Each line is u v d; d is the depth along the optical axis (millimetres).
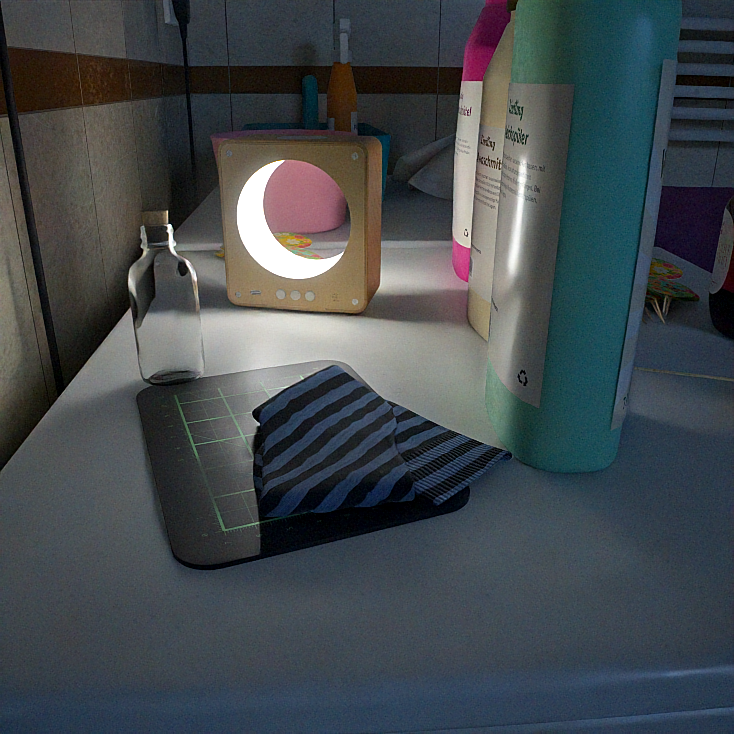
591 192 272
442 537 280
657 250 761
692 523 288
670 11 251
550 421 313
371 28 1272
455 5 1266
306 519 286
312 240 791
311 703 210
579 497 307
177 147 1149
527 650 224
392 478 293
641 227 280
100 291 729
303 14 1255
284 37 1267
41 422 372
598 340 295
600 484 317
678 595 247
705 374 437
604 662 219
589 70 257
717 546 274
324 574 258
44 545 272
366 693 211
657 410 389
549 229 286
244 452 337
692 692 220
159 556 267
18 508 295
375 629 232
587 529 285
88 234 692
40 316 568
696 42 1237
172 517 287
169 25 1092
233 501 298
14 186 520
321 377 389
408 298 584
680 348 480
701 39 1318
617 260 282
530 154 290
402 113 1335
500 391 345
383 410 371
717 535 280
